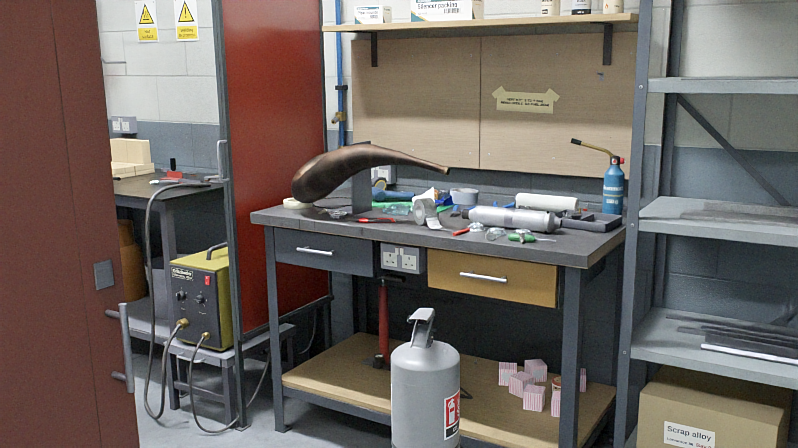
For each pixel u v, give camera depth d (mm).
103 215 1079
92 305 1079
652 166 2532
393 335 3259
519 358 2952
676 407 2281
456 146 2870
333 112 3186
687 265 2537
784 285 2391
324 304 3298
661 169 2491
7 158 946
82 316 1066
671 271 2570
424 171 3008
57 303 1029
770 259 2397
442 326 3114
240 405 2868
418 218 2432
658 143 2506
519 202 2650
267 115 2795
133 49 3758
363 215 2593
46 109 984
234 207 2687
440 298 3091
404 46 2901
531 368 2751
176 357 3141
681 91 2013
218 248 2951
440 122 2885
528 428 2424
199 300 2824
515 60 2675
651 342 2275
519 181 2799
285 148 2906
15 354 984
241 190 2717
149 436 2844
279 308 2981
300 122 2969
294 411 3032
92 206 1061
